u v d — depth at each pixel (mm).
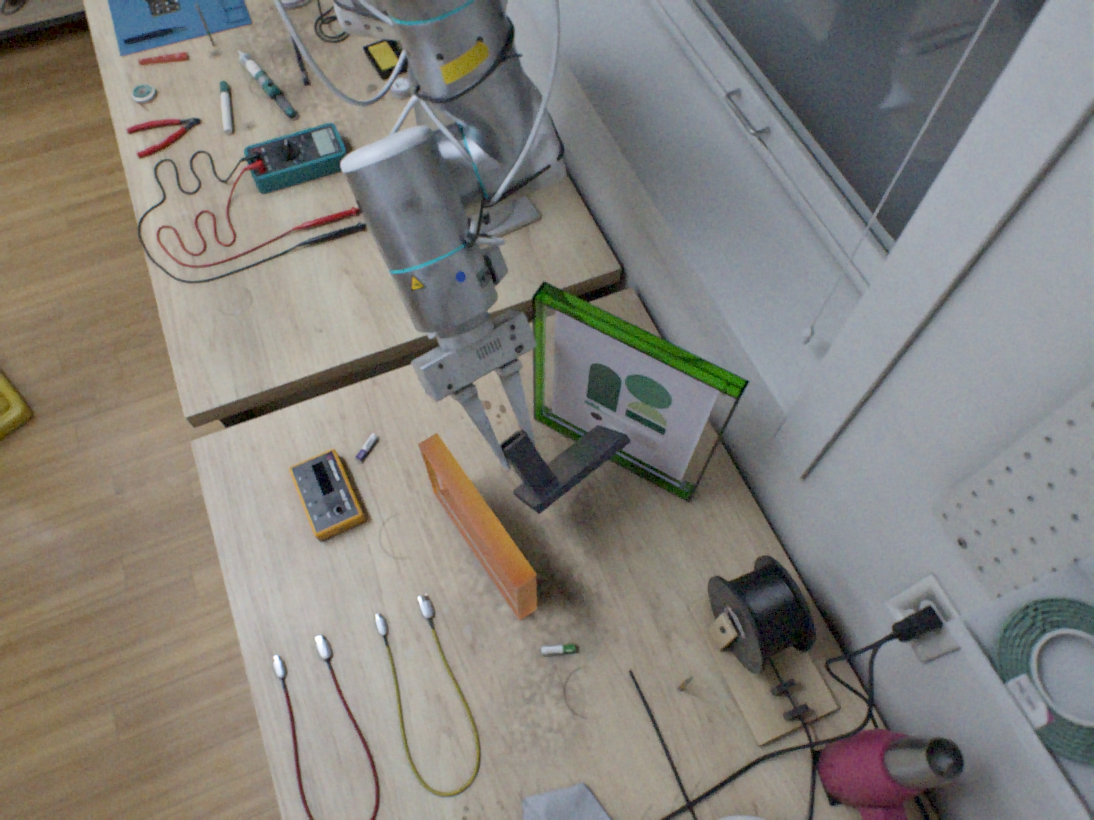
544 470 921
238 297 1227
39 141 2465
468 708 953
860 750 815
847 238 973
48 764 1664
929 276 610
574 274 1247
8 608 1811
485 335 846
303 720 950
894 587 835
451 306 803
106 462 1975
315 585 1024
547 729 945
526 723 948
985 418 618
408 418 1133
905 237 619
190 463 1973
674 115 1124
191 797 1635
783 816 903
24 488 1944
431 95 773
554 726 947
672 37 1198
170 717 1705
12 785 1646
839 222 977
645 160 1086
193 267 1253
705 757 931
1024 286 539
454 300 801
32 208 2343
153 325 2158
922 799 911
